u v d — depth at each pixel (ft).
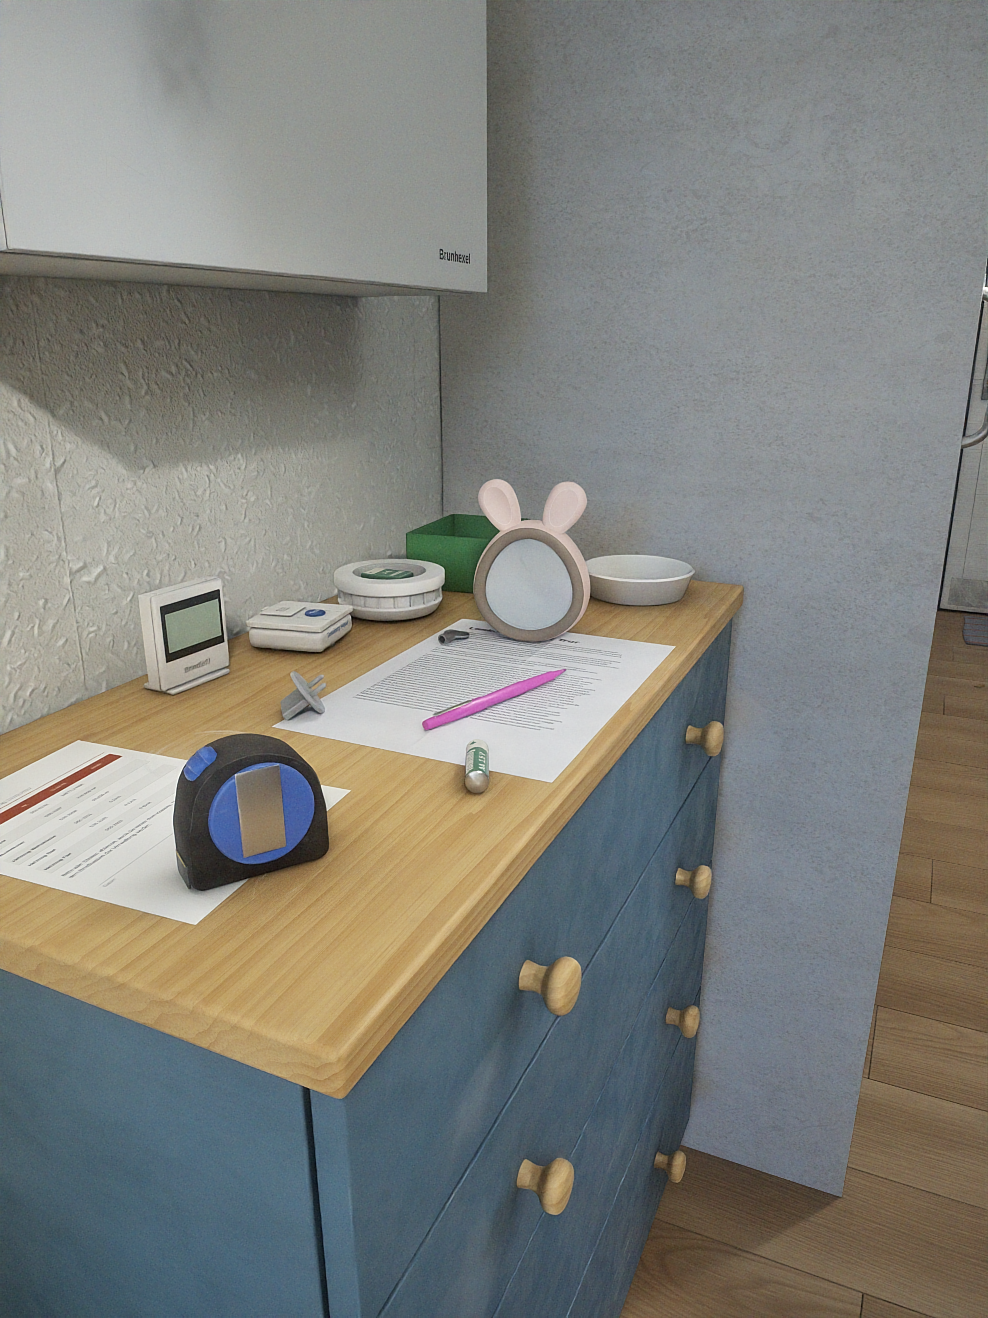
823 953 3.871
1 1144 1.673
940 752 8.759
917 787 8.074
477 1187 1.770
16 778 1.906
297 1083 1.220
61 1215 1.657
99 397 2.307
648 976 2.936
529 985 1.821
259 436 2.876
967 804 7.772
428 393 3.781
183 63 1.769
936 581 3.279
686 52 3.120
